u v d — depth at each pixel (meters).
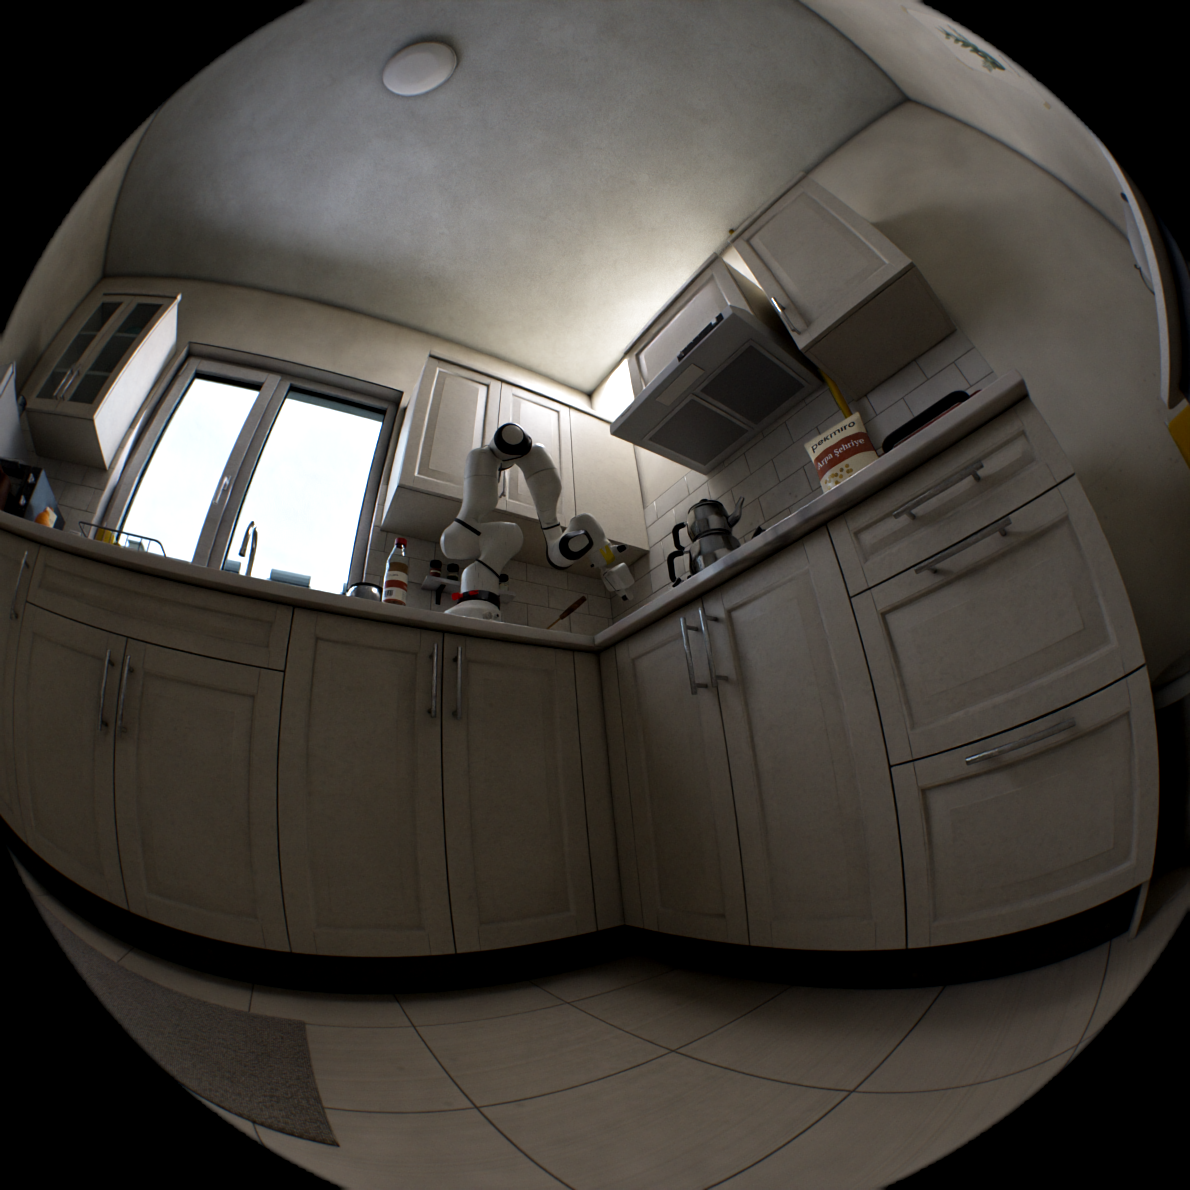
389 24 0.556
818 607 0.794
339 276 1.793
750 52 0.917
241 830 0.639
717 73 1.057
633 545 1.998
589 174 1.561
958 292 0.977
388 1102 0.267
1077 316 0.639
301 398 1.897
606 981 0.851
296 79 0.645
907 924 0.497
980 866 0.441
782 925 0.677
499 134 1.313
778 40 0.814
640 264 2.036
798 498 1.448
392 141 1.213
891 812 0.589
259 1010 0.400
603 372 2.685
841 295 1.017
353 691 0.906
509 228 1.776
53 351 0.695
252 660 0.791
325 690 0.871
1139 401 0.513
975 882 0.437
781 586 0.871
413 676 1.008
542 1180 0.149
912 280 0.873
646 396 1.441
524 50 0.915
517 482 1.770
